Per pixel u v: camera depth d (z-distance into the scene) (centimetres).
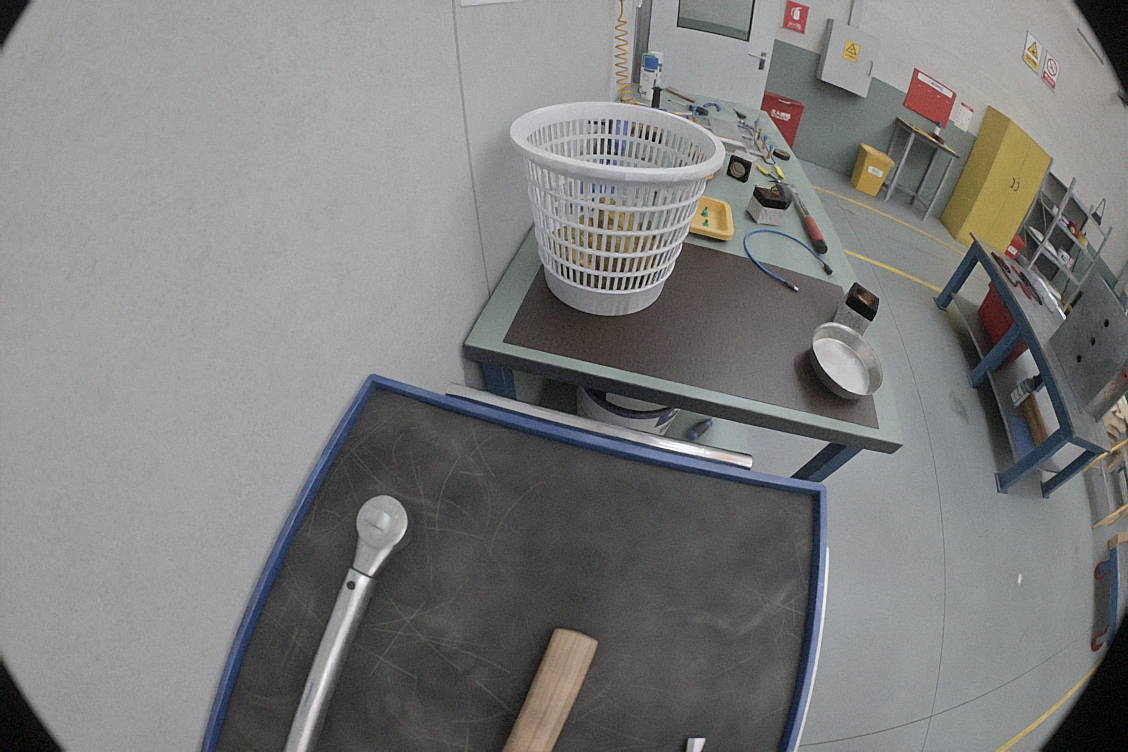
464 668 21.9
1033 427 99.8
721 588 25.3
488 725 19.0
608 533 28.8
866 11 176.8
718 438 117.0
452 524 29.2
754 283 68.6
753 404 52.0
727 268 71.1
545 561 27.4
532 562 27.4
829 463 60.4
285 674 19.3
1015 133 137.5
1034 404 108.3
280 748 14.5
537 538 28.6
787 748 14.9
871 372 52.4
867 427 48.3
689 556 27.2
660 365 56.5
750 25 199.5
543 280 68.2
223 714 14.8
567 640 21.7
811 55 240.0
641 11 217.9
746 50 216.9
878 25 180.8
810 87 265.1
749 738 16.8
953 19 122.3
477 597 25.5
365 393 36.1
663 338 59.8
